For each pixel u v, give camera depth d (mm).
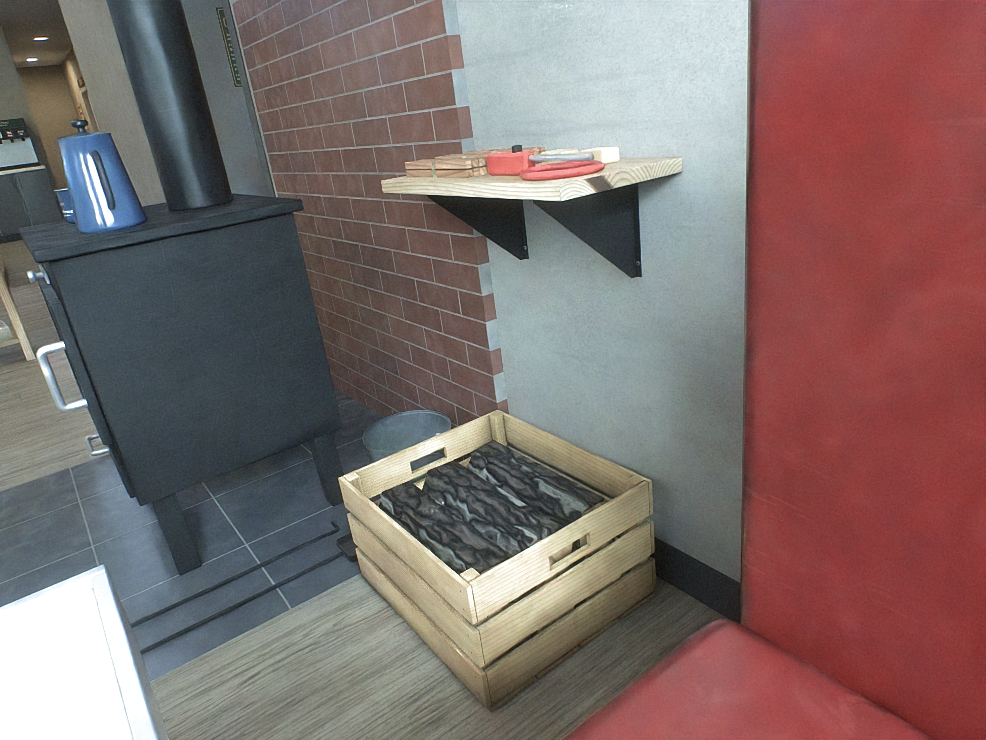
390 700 1134
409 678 1173
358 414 2246
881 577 482
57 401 1385
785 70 423
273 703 1159
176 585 1496
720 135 922
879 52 377
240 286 1464
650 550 1236
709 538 1190
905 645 484
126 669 217
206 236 1399
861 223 415
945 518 431
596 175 898
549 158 955
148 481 1445
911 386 422
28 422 2582
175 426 1451
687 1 898
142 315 1363
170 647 1312
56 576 1586
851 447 469
